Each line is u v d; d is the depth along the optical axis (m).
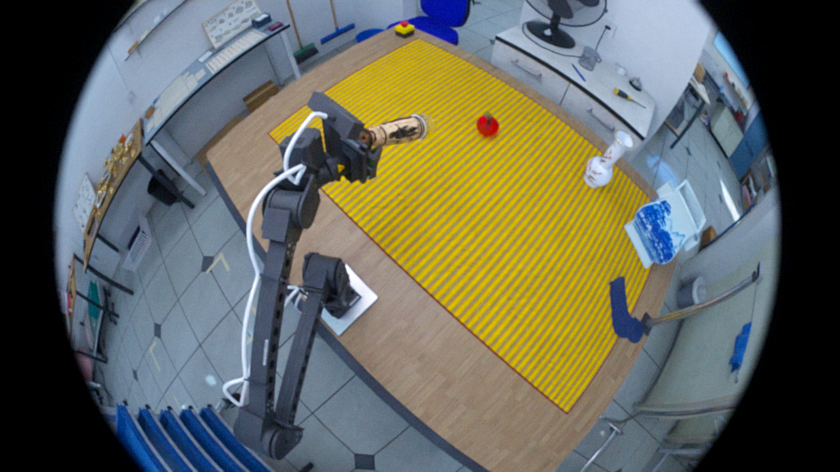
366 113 1.027
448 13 1.584
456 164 0.935
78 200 0.720
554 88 1.100
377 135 0.543
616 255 0.812
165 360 1.345
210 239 1.701
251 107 1.949
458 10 1.522
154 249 1.672
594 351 0.703
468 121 1.007
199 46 1.317
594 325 0.733
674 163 1.949
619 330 0.716
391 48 1.198
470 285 0.790
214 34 1.287
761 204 0.473
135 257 1.547
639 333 0.705
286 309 1.538
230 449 0.938
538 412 0.649
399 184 0.909
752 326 0.376
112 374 1.097
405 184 0.909
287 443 0.355
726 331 0.710
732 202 1.821
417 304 0.774
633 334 0.709
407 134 0.592
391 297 0.781
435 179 0.914
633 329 0.715
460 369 0.707
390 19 2.028
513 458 0.597
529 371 0.696
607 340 0.712
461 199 0.888
